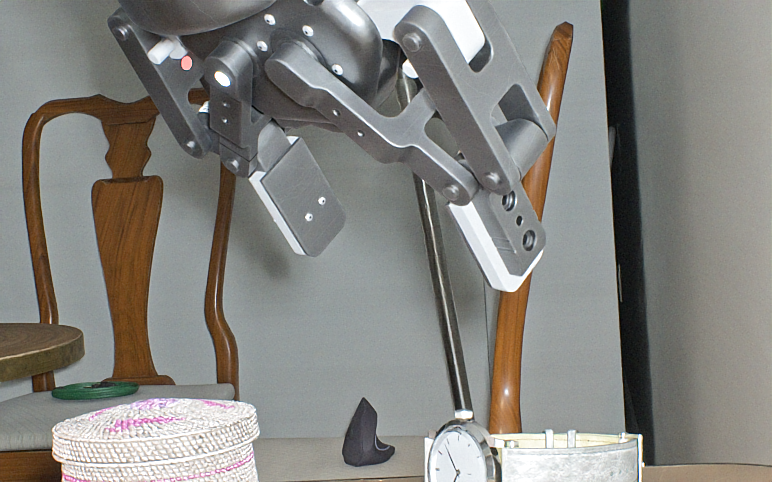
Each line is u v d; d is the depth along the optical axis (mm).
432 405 3040
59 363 1972
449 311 2541
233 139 464
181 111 482
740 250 1241
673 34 1830
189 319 3088
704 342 1650
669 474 580
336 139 3026
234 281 3071
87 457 526
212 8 387
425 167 421
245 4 387
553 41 1673
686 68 1669
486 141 394
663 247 2290
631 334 3883
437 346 3030
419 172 424
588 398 3000
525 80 403
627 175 3514
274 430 3083
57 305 3121
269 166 489
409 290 3029
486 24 391
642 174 2802
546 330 3001
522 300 1702
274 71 416
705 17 1418
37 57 3089
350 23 397
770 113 1010
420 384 3040
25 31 3088
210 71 437
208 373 3091
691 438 1940
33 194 2836
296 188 497
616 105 3967
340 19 397
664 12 1962
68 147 3094
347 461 1881
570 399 3005
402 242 3024
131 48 471
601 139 2962
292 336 3065
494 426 1710
